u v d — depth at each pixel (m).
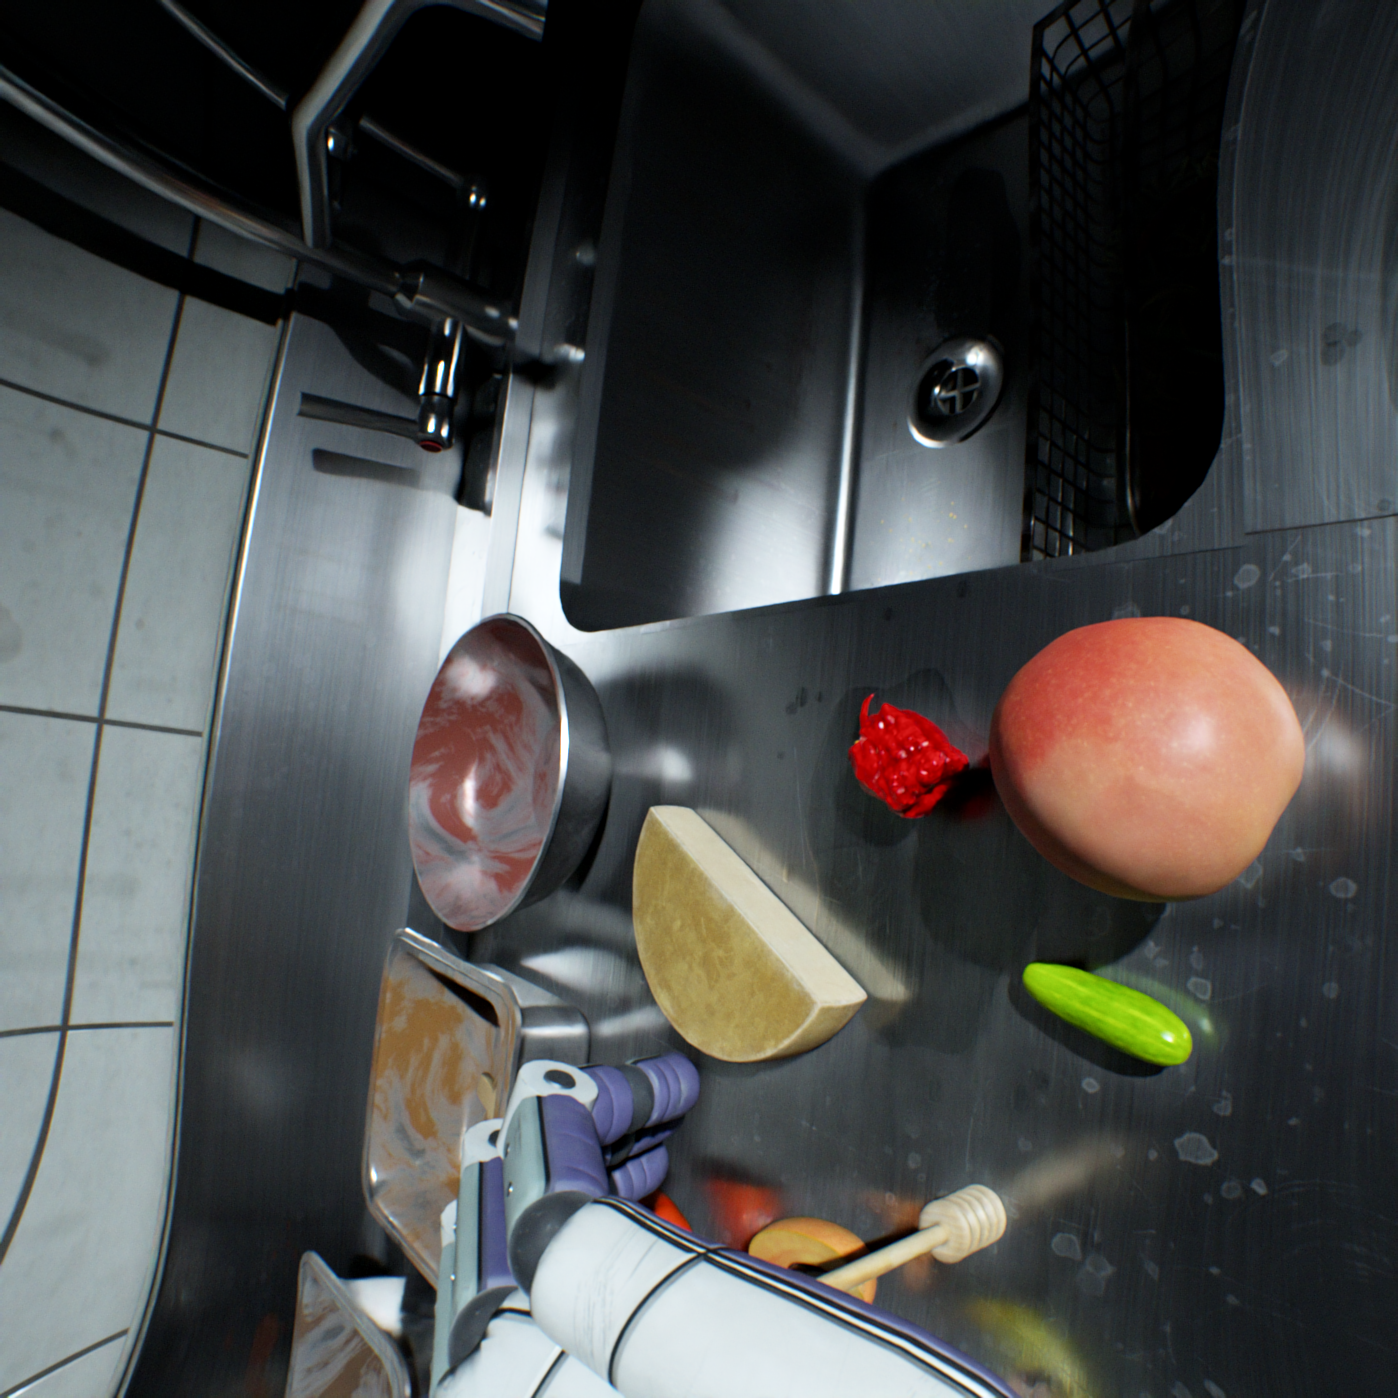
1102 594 0.293
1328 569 0.241
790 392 0.711
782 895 0.381
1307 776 0.239
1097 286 0.588
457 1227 0.136
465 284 0.609
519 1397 0.099
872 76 0.658
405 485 0.658
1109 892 0.225
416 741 0.539
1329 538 0.241
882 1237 0.321
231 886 0.573
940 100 0.674
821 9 0.602
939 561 0.671
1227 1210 0.236
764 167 0.692
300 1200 0.596
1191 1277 0.240
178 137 0.565
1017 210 0.655
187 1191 0.544
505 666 0.529
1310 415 0.248
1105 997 0.258
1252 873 0.247
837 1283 0.234
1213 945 0.252
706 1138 0.396
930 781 0.303
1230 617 0.261
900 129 0.713
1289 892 0.239
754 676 0.413
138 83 0.555
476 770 0.553
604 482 0.584
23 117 0.522
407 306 0.593
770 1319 0.094
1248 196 0.268
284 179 0.609
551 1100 0.137
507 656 0.522
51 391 0.516
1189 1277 0.240
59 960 0.518
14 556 0.503
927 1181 0.311
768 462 0.693
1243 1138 0.236
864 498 0.735
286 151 0.609
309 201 0.490
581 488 0.570
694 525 0.639
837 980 0.339
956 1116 0.307
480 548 0.602
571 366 0.583
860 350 0.755
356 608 0.633
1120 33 0.597
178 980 0.559
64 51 0.537
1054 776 0.214
